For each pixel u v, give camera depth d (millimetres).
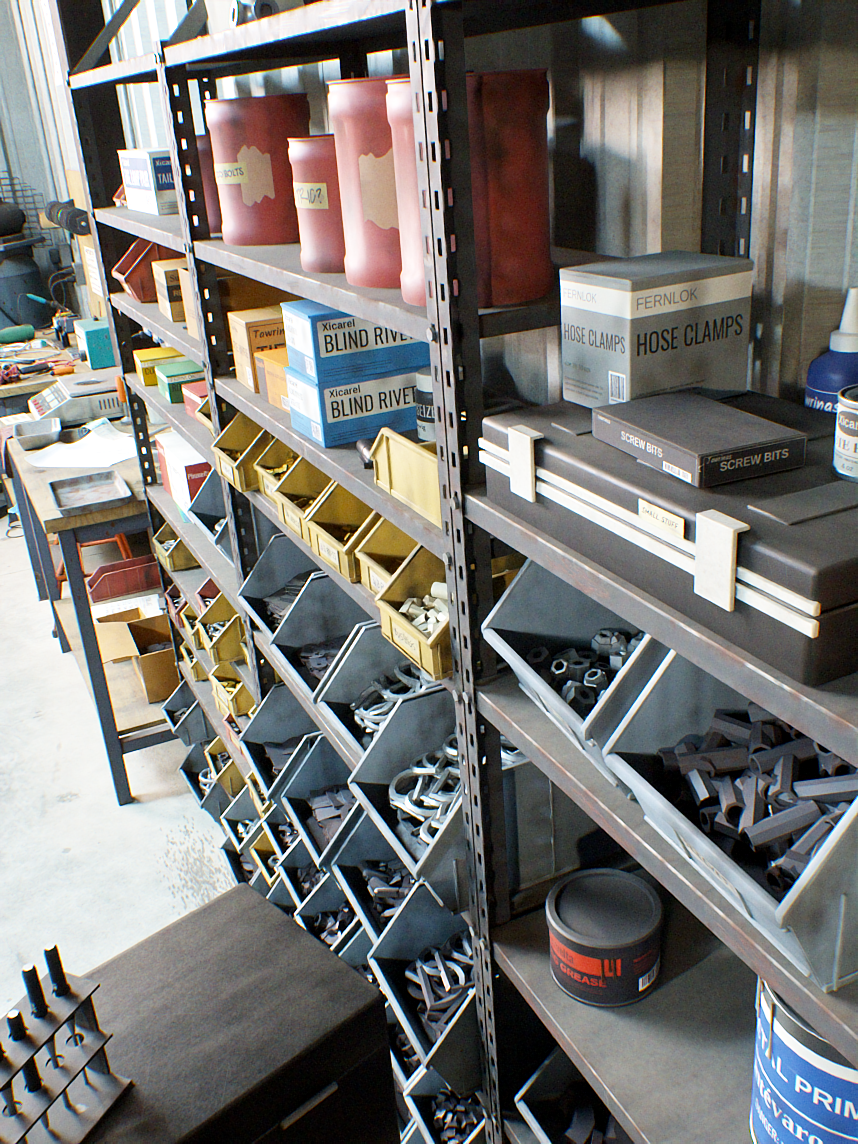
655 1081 1043
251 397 1675
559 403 984
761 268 1134
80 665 3509
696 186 1198
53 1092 861
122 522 2877
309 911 1900
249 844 2396
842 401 734
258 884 2526
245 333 1664
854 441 731
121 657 3165
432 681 1554
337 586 1782
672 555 742
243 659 2248
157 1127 887
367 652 1592
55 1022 855
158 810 3122
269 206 1587
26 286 5431
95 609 3890
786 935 699
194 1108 901
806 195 1022
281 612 1891
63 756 3424
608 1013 1123
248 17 1346
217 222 1805
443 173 921
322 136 1339
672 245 1231
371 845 1722
